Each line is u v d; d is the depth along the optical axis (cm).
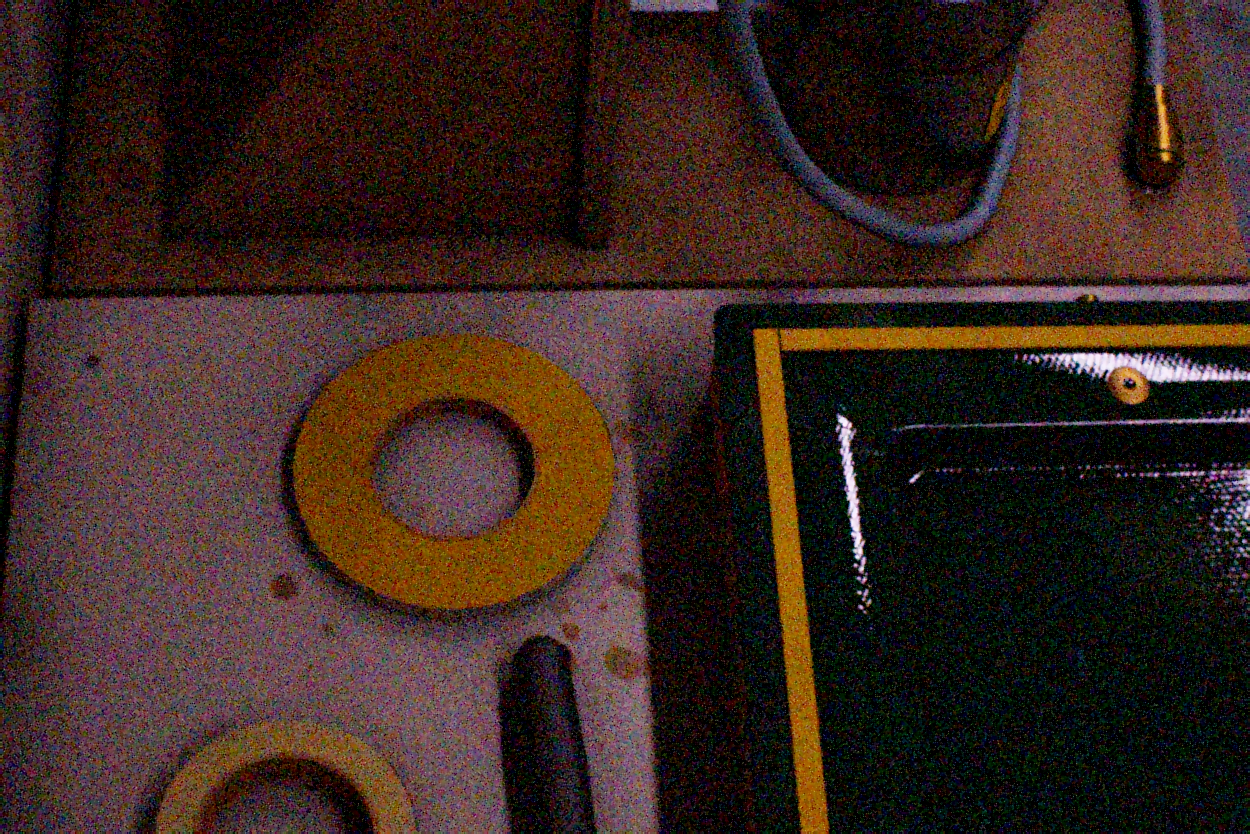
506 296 120.6
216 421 115.9
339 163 122.9
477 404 115.9
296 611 110.6
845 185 131.8
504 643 110.2
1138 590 108.0
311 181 124.1
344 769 103.9
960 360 111.2
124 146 130.9
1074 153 133.9
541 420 115.3
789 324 111.8
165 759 106.2
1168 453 111.3
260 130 120.4
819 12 123.4
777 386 109.5
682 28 125.3
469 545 111.4
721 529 112.6
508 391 116.1
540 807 103.3
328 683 108.7
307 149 121.8
